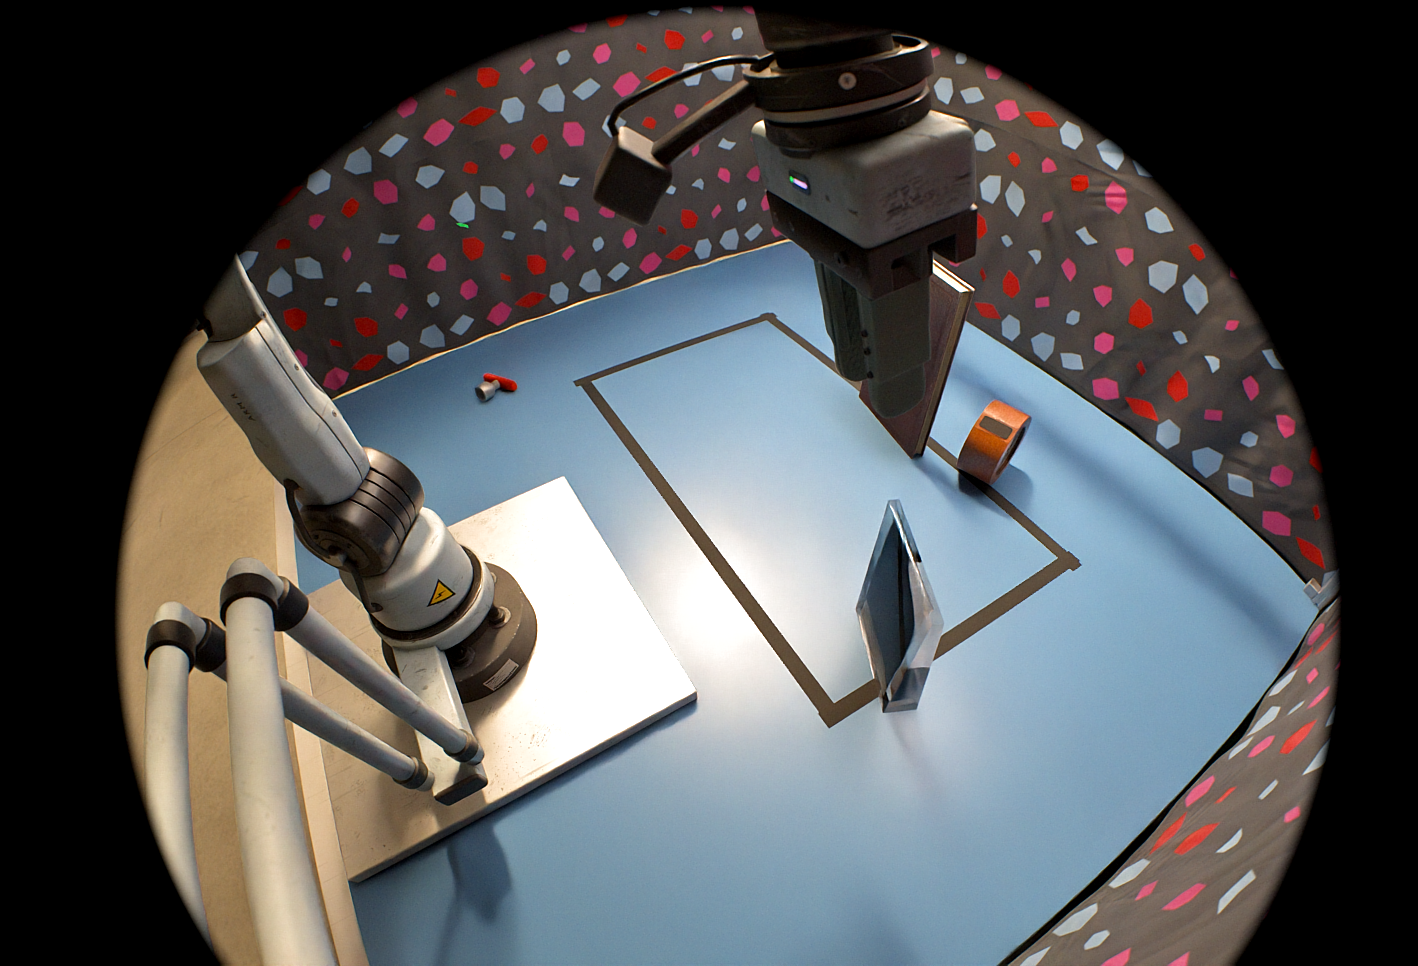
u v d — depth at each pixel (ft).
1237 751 1.499
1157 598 1.980
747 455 2.481
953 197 0.559
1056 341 2.669
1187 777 1.602
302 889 0.402
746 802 1.643
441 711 1.459
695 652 1.932
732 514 2.287
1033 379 2.755
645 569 2.145
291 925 0.370
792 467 2.427
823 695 1.823
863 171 0.512
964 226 0.594
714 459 2.475
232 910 3.627
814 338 2.999
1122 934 1.032
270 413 0.974
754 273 3.470
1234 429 2.058
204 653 0.706
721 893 1.507
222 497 6.306
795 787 1.662
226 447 6.921
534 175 2.650
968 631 1.935
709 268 3.536
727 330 3.073
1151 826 3.792
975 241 0.614
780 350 2.941
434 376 2.983
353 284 2.564
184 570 5.644
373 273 2.593
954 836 1.561
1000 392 2.692
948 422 2.566
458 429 2.689
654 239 3.289
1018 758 1.677
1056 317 2.596
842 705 1.801
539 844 1.595
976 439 2.134
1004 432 2.075
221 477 6.543
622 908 1.493
